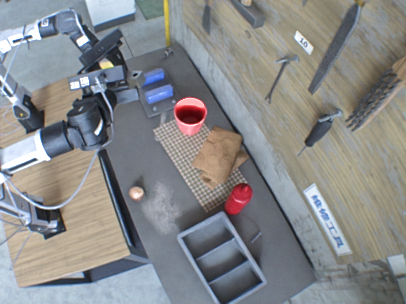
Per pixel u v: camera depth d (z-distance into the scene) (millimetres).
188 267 740
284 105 597
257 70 645
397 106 305
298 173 647
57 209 792
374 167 391
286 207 814
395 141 329
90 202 812
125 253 748
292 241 782
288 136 631
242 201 676
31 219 589
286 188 771
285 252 766
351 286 571
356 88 373
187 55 1145
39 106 969
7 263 1405
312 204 629
